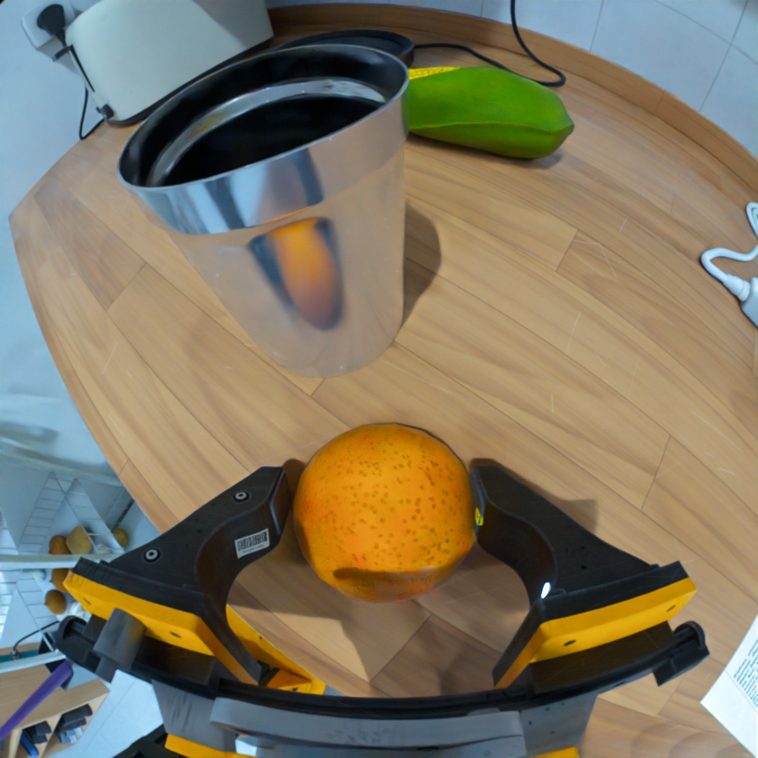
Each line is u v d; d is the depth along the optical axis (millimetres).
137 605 53
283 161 54
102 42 163
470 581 125
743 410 137
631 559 72
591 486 134
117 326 178
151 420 156
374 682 112
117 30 162
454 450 144
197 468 147
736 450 130
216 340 168
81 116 275
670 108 224
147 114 283
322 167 59
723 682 80
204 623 56
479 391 152
